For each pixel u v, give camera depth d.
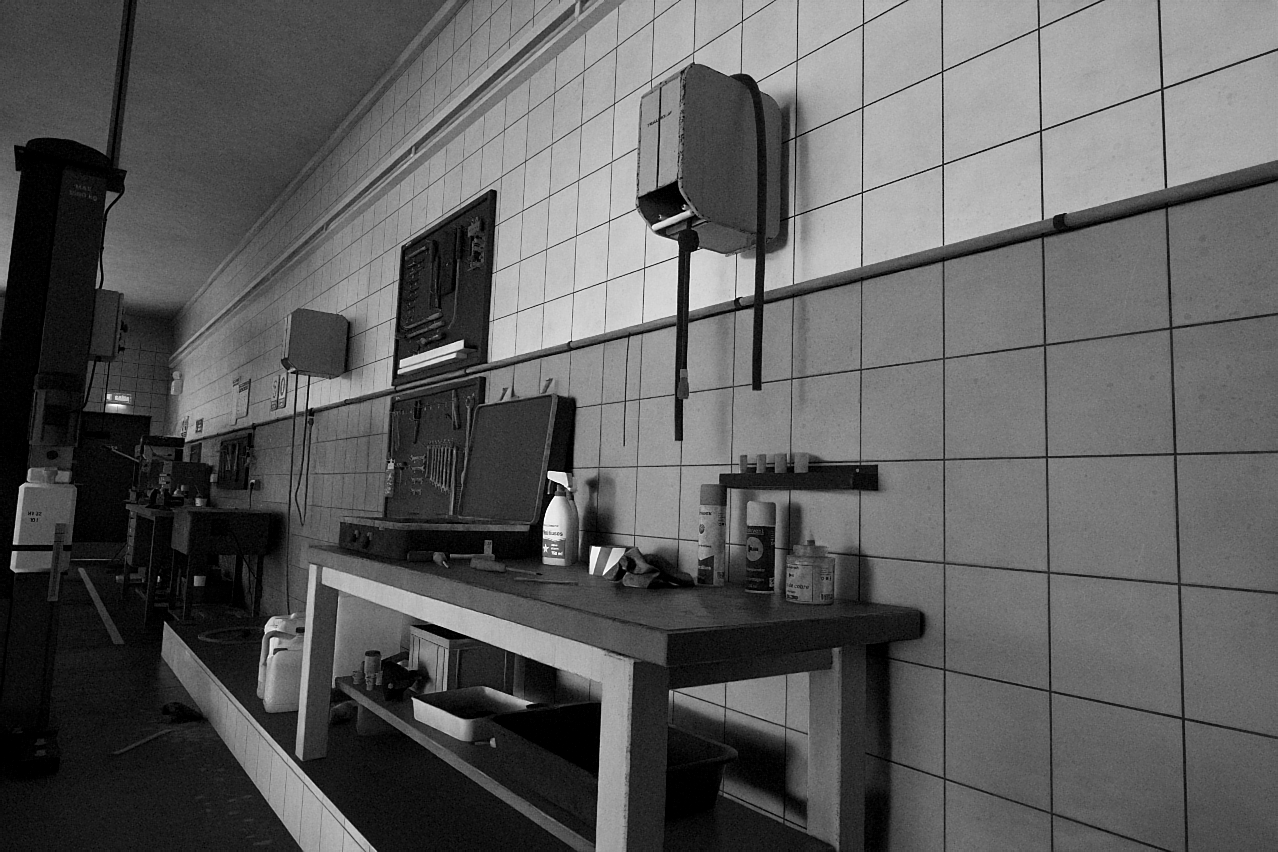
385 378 4.215
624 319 2.507
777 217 1.954
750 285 2.067
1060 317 1.423
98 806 2.673
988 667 1.468
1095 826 1.299
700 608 1.471
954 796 1.497
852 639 1.450
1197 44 1.286
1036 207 1.476
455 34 3.878
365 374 4.485
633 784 1.234
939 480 1.584
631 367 2.453
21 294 3.338
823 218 1.889
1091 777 1.311
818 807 1.541
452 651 2.379
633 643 1.263
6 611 3.232
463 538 2.417
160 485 9.437
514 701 2.291
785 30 2.050
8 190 6.683
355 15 4.054
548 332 2.881
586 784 1.542
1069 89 1.447
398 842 2.002
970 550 1.518
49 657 3.307
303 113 5.131
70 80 4.811
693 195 1.796
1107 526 1.328
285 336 4.629
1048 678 1.381
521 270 3.094
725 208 1.852
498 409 2.966
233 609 5.793
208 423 8.537
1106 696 1.305
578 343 2.638
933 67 1.683
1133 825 1.256
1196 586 1.219
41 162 3.406
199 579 5.734
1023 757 1.402
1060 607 1.376
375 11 4.014
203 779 2.963
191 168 6.084
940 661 1.546
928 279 1.646
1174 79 1.308
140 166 6.080
